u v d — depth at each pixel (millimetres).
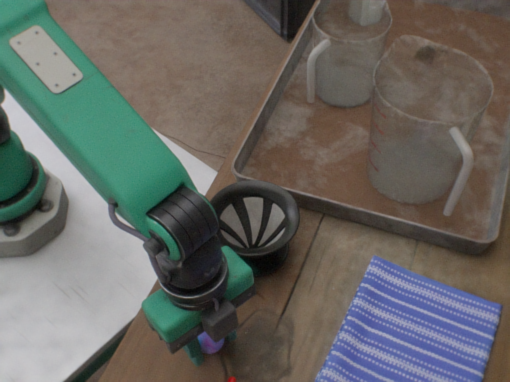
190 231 552
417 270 820
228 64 2340
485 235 846
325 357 747
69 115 550
